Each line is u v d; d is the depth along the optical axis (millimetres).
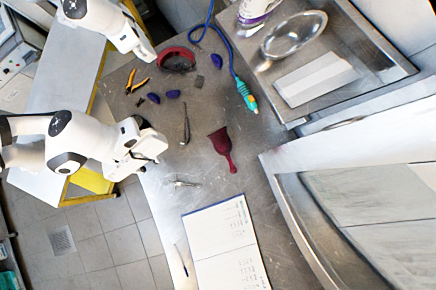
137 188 1775
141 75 872
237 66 646
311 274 558
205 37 697
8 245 2385
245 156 660
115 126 547
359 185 461
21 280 2319
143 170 654
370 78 345
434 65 299
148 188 888
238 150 674
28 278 2476
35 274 2414
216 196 732
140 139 507
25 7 1230
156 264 1692
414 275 437
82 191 2059
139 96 886
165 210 850
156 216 872
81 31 1040
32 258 2428
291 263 581
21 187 1304
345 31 351
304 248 496
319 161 314
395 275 447
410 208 434
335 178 478
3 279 2450
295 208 485
